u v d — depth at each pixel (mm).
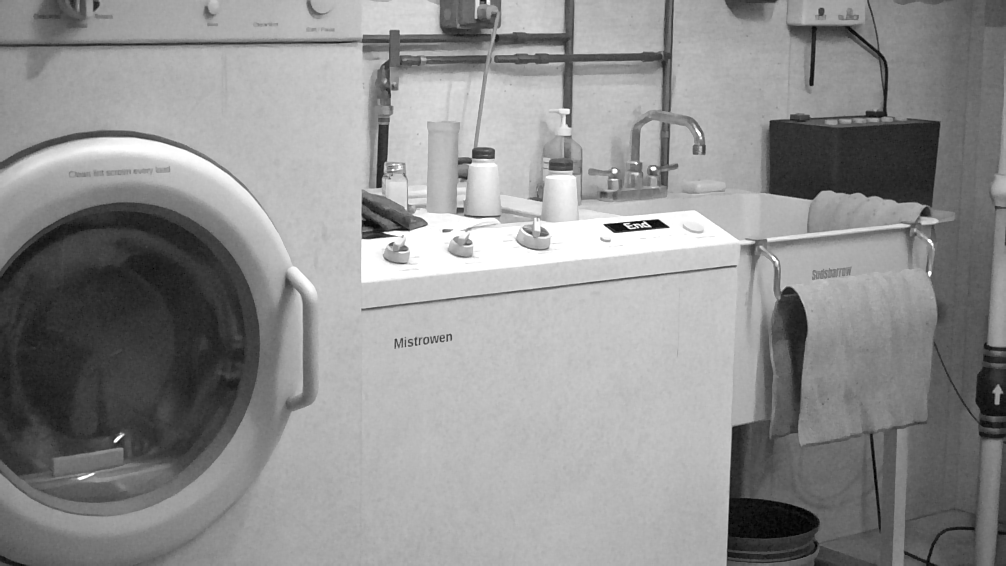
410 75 3295
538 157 3506
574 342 2528
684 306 2649
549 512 2544
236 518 2176
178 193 2021
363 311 2302
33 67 1939
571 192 2755
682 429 2683
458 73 3360
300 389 2206
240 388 2129
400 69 3280
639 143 3563
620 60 3551
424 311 2360
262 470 2189
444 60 3303
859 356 3104
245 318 2119
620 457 2613
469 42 3366
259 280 2104
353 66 2187
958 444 4448
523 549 2524
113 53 1993
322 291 2205
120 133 2021
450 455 2421
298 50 2137
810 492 4135
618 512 2626
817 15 3847
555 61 3450
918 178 3870
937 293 4315
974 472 4417
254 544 2197
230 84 2088
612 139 3616
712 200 3650
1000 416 3855
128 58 2005
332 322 2221
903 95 4137
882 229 3224
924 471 4381
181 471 2102
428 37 3274
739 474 3643
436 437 2402
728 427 2742
